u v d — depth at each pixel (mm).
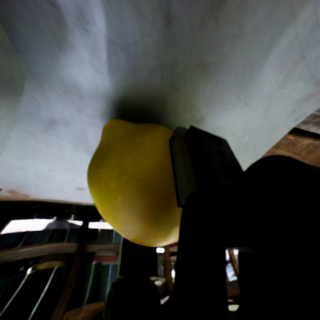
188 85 89
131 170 66
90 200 155
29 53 74
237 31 75
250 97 98
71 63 76
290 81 94
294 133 125
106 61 77
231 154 59
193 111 100
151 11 67
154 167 67
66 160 117
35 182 130
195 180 51
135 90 88
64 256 1392
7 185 129
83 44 72
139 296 88
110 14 67
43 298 1437
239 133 116
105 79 82
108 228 1903
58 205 1573
